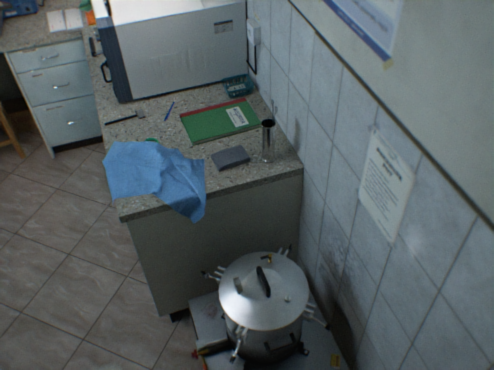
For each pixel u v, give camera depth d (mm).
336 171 1606
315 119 1665
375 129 1270
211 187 1862
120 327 2438
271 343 1724
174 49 2134
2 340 2412
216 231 2029
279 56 1871
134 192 1856
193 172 1906
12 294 2596
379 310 1564
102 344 2378
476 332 1072
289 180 1950
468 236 1008
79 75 2978
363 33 1229
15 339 2413
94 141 3420
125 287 2601
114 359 2322
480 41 851
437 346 1258
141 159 1973
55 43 2789
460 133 968
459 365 1177
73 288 2608
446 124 1003
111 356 2333
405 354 1461
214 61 2241
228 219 1999
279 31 1798
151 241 1935
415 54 1043
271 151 1904
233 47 2225
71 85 3007
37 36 2740
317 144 1710
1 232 2900
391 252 1372
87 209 3005
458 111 956
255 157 1971
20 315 2506
